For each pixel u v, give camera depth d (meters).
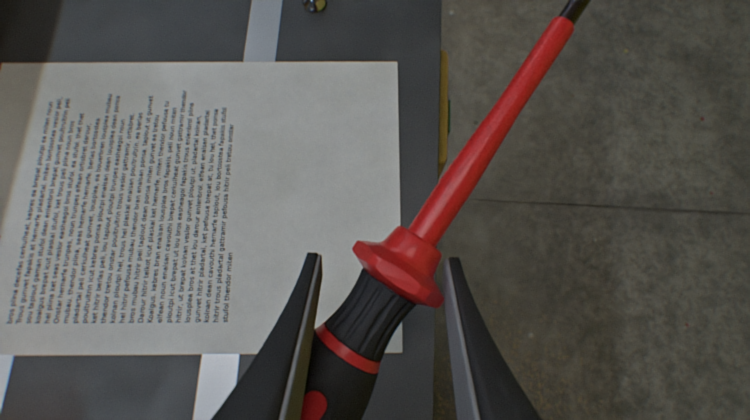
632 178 1.210
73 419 0.225
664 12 1.338
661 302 1.131
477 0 1.343
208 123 0.264
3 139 0.260
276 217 0.250
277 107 0.267
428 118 0.266
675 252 1.162
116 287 0.240
